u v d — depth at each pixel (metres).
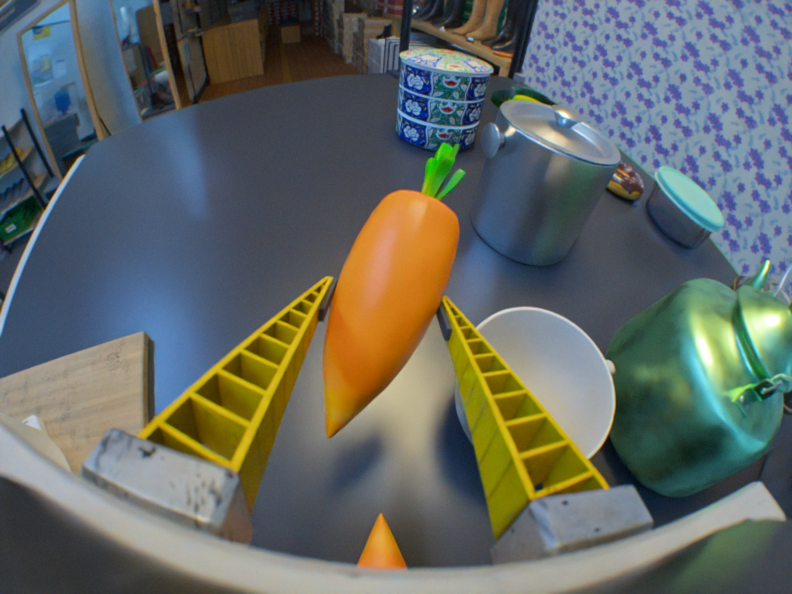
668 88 0.426
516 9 1.477
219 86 3.196
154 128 0.556
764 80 0.199
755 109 0.252
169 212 0.378
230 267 0.327
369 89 0.659
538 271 0.352
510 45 1.606
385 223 0.116
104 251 0.332
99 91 1.283
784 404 0.184
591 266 0.366
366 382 0.121
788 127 0.195
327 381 0.127
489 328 0.224
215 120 0.555
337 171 0.438
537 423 0.069
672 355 0.177
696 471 0.151
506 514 0.051
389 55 2.390
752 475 0.193
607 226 0.421
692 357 0.161
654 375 0.190
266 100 0.612
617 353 0.246
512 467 0.054
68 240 0.343
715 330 0.158
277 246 0.347
